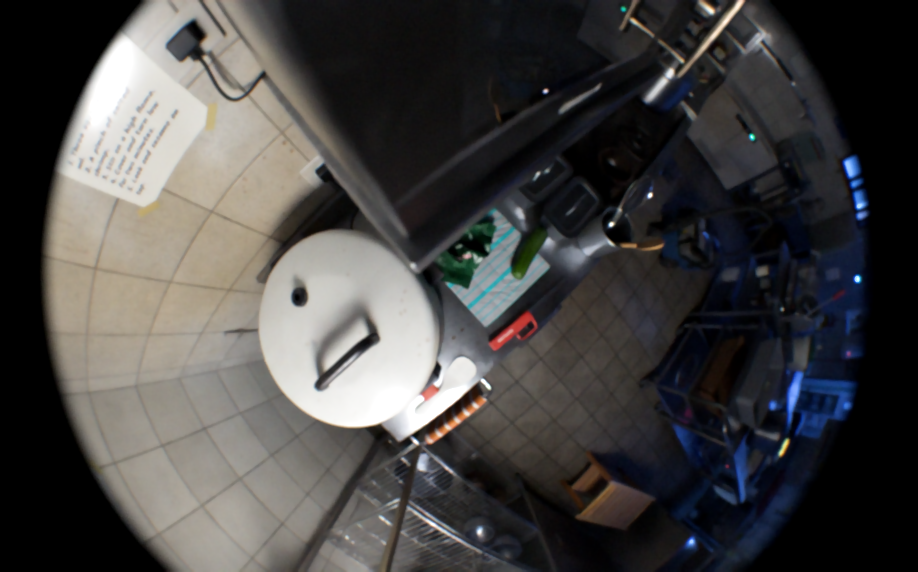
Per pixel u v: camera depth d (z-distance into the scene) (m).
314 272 0.368
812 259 0.429
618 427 1.370
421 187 0.112
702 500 1.105
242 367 0.807
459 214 0.174
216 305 0.478
